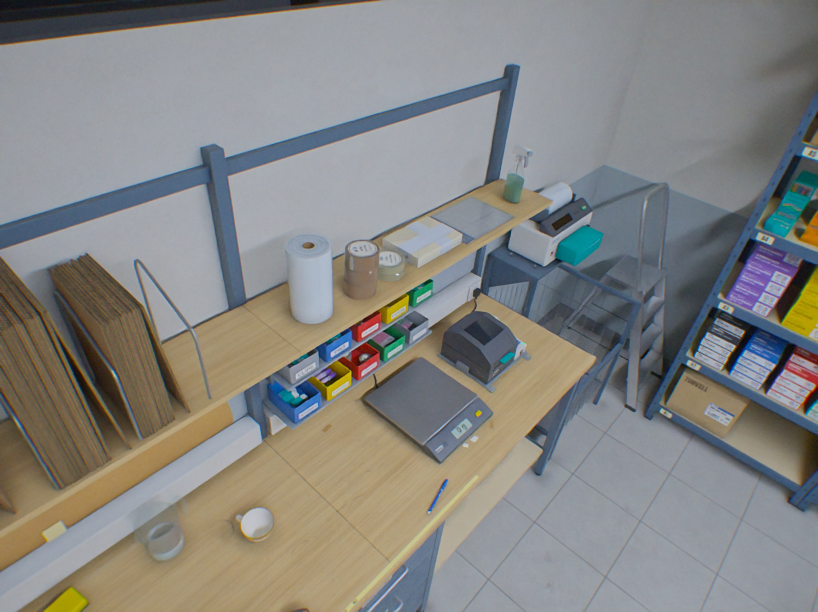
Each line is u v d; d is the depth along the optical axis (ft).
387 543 5.423
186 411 4.004
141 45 3.468
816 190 8.656
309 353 5.653
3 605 4.441
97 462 3.600
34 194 3.411
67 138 3.402
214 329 4.721
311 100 4.700
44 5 3.265
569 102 8.443
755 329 10.277
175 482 5.341
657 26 9.189
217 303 4.995
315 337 4.739
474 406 6.737
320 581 5.082
